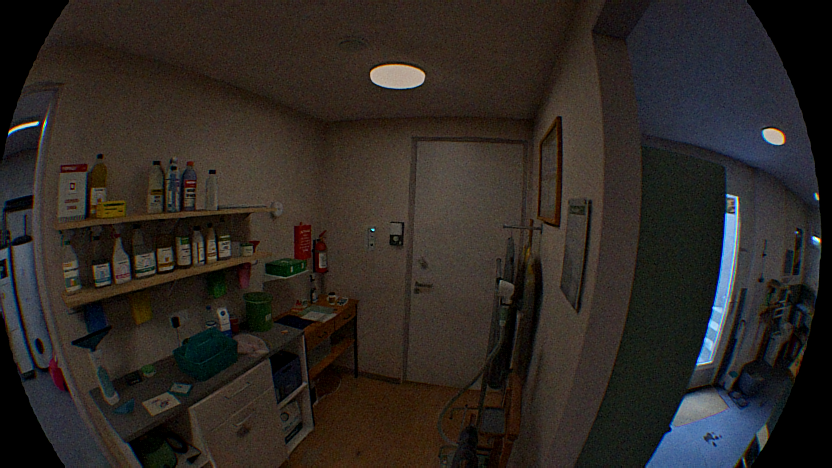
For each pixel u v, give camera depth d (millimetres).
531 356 1678
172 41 925
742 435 753
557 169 1293
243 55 1275
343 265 2979
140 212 1163
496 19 995
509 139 2496
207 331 1355
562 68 1144
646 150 706
